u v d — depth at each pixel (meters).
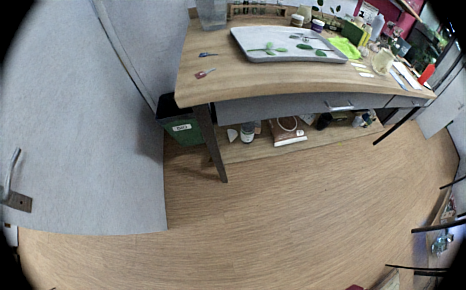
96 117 0.456
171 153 1.202
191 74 0.298
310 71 0.304
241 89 0.282
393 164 1.072
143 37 0.572
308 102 0.392
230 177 1.101
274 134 0.953
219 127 1.046
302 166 1.125
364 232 0.814
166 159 1.177
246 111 0.389
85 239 0.777
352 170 1.083
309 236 0.868
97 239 0.803
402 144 1.185
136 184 0.701
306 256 0.799
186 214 0.972
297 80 0.284
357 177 1.048
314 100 0.387
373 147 1.182
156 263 0.782
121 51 0.579
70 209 0.250
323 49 0.361
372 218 0.857
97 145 0.451
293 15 0.431
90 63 0.390
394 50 0.482
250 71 0.297
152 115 1.085
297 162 1.142
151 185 0.871
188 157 1.183
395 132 1.274
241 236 0.899
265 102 0.368
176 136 1.045
